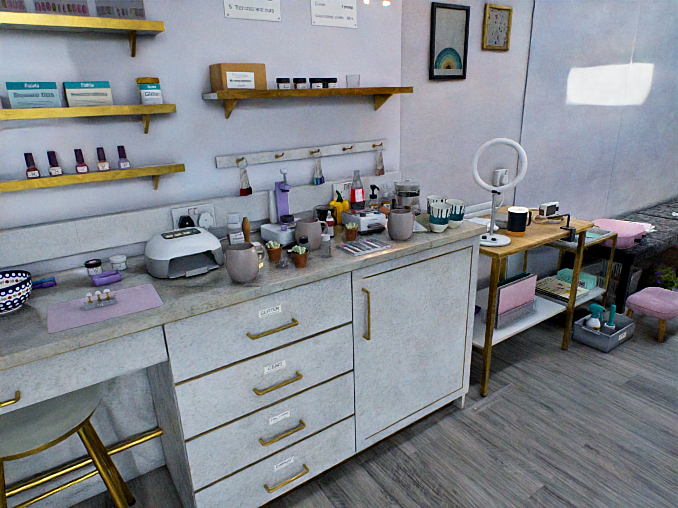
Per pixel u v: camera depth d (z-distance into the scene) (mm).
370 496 1659
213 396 1298
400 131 2102
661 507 1580
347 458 1814
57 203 1385
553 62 2596
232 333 1279
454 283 1790
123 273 1393
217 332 1251
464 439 1916
